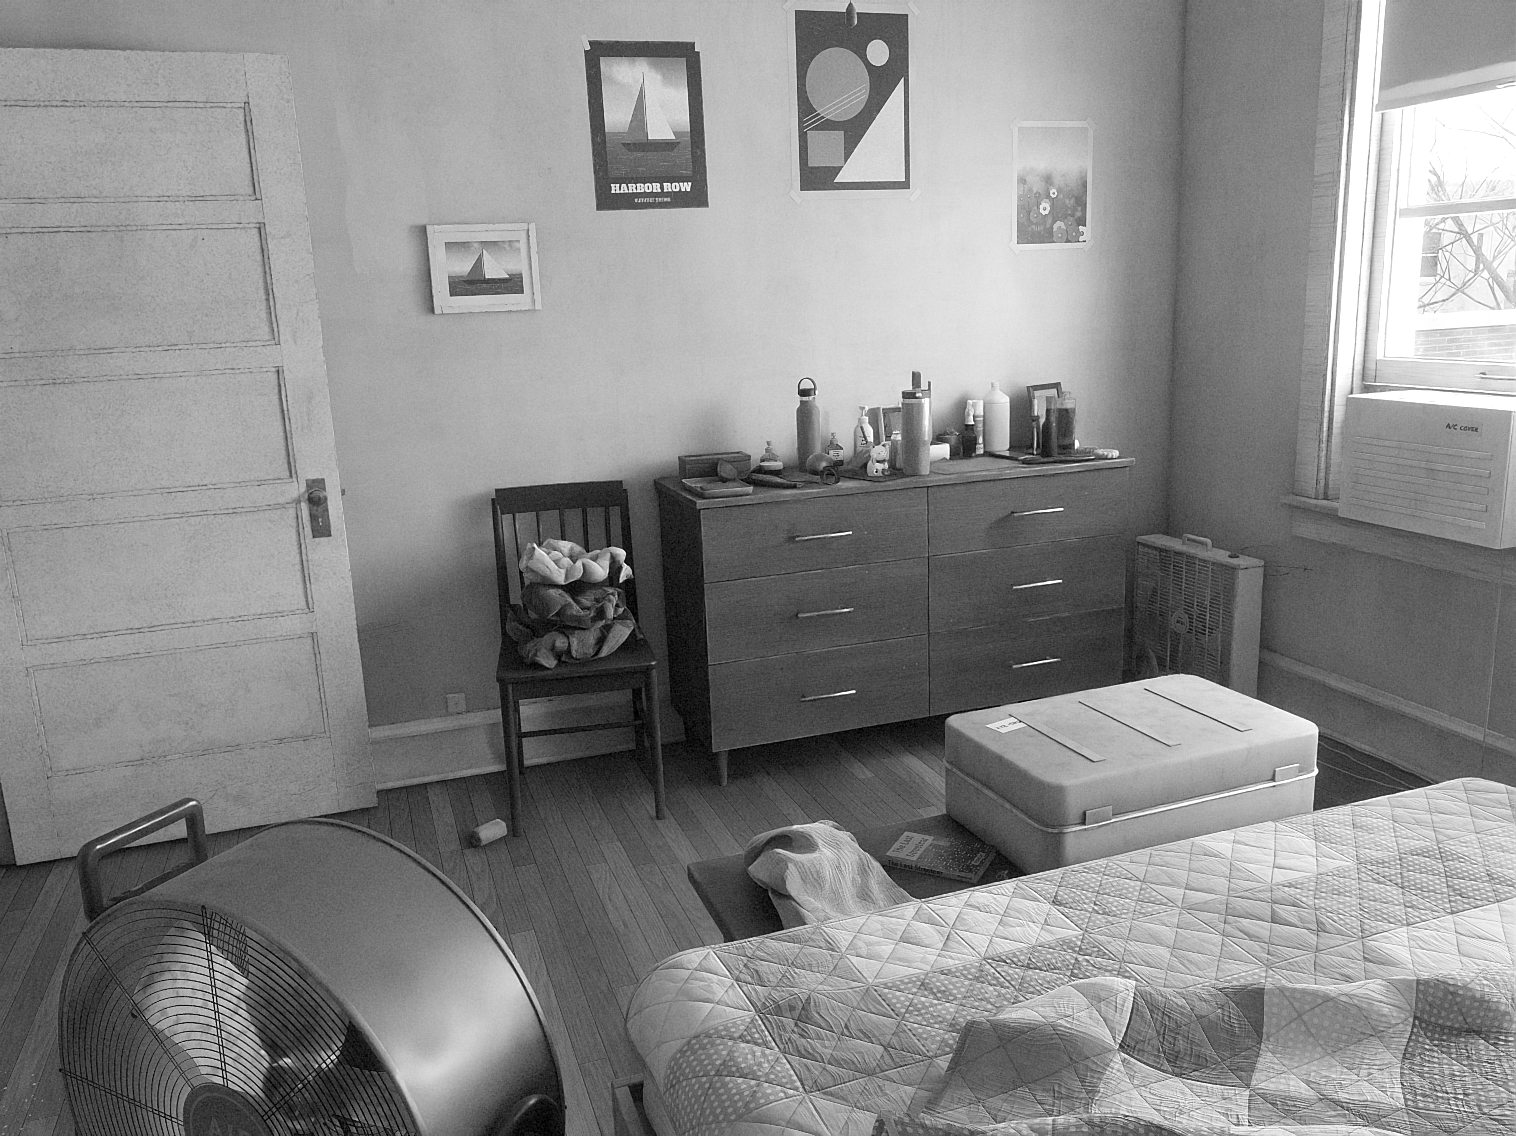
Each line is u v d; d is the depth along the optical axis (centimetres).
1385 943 150.2
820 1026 137.5
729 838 316.1
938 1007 140.8
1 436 294.3
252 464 314.3
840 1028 137.3
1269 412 378.9
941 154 376.2
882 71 364.4
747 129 354.8
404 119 323.9
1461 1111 119.1
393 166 325.4
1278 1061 127.2
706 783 352.0
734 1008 141.9
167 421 305.7
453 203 332.3
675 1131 133.5
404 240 330.1
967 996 142.7
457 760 363.5
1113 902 162.7
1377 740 351.0
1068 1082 124.1
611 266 349.9
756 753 373.2
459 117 328.3
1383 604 344.9
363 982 133.6
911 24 364.4
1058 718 212.7
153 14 300.3
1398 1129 117.0
